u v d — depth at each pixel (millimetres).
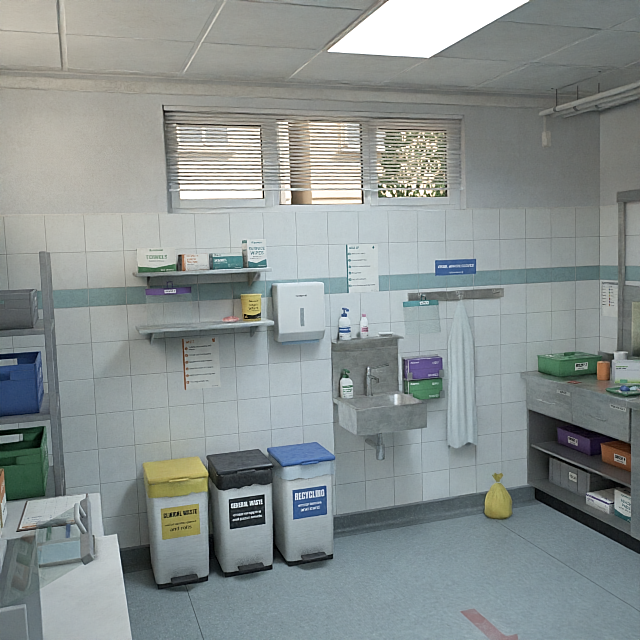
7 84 3712
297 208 4373
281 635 3335
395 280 4535
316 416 4435
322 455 4078
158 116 3998
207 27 3162
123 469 4085
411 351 4609
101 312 3981
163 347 4104
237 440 4286
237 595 3738
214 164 4136
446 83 4375
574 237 4943
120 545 4112
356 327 4475
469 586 3754
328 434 4470
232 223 4176
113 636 1662
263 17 3030
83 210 3910
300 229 4311
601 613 3440
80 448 4000
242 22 3087
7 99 3749
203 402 4204
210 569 4055
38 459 2882
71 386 3960
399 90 4446
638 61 3994
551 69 4081
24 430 3225
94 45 3353
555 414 4596
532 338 4895
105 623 1722
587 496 4478
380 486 4612
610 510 4311
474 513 4770
